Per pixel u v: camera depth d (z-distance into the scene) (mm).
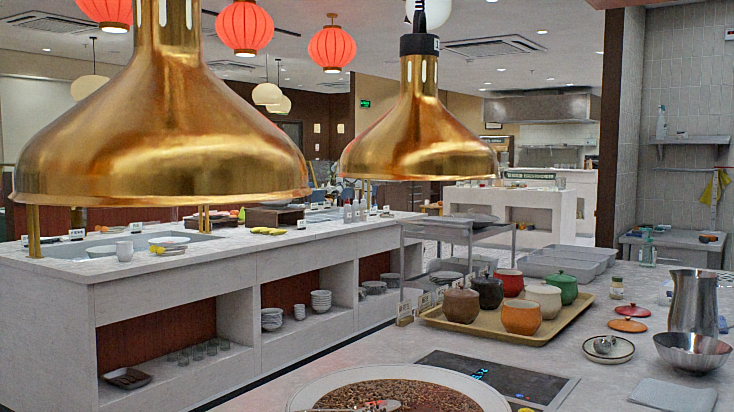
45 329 2665
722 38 4100
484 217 3944
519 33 5293
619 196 3944
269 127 587
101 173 479
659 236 3952
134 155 483
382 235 4350
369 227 4142
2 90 8804
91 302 2456
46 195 494
